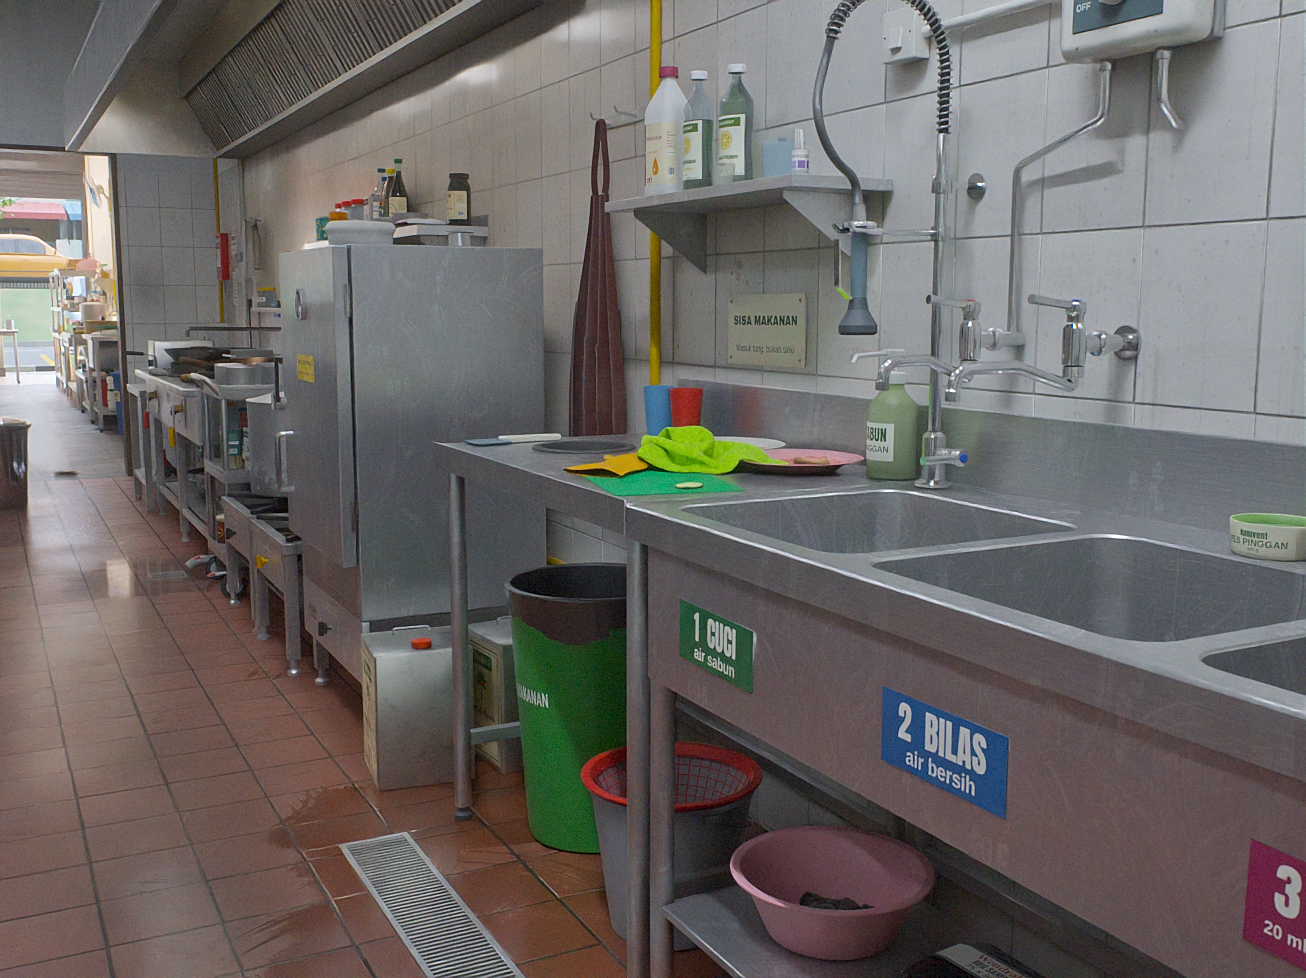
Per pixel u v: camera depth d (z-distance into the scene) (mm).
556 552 3850
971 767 1322
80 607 4926
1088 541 1734
